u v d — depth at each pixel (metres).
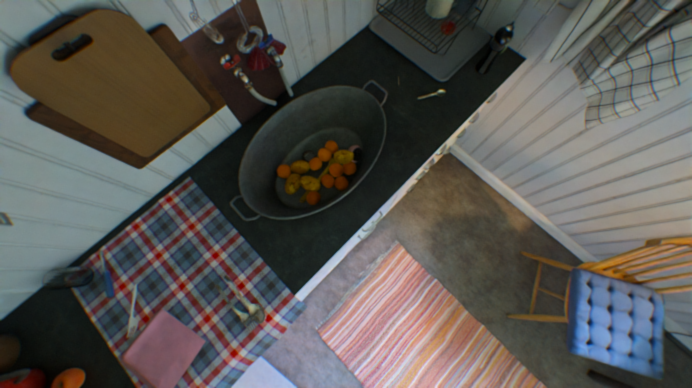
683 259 1.249
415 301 1.687
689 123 0.890
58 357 0.811
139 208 0.944
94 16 0.486
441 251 1.780
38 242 0.754
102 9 0.491
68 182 0.697
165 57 0.628
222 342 0.816
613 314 1.207
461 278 1.731
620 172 1.176
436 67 1.111
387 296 1.696
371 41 1.153
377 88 1.084
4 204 0.624
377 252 1.779
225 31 0.719
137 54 0.580
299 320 1.662
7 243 0.694
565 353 1.606
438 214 1.852
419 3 1.213
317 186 1.077
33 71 0.478
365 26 1.177
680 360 1.594
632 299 1.225
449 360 1.593
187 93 0.738
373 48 1.142
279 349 1.616
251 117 1.041
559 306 1.681
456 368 1.581
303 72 1.088
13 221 0.665
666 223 1.186
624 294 1.231
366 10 1.107
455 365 1.585
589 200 1.400
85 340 0.824
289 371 1.583
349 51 1.138
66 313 0.847
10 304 0.830
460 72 1.106
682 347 1.614
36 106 0.533
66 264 0.883
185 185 0.964
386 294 1.699
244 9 0.716
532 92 1.213
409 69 1.111
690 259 1.224
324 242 0.908
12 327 0.835
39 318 0.842
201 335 0.823
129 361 0.797
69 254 0.864
